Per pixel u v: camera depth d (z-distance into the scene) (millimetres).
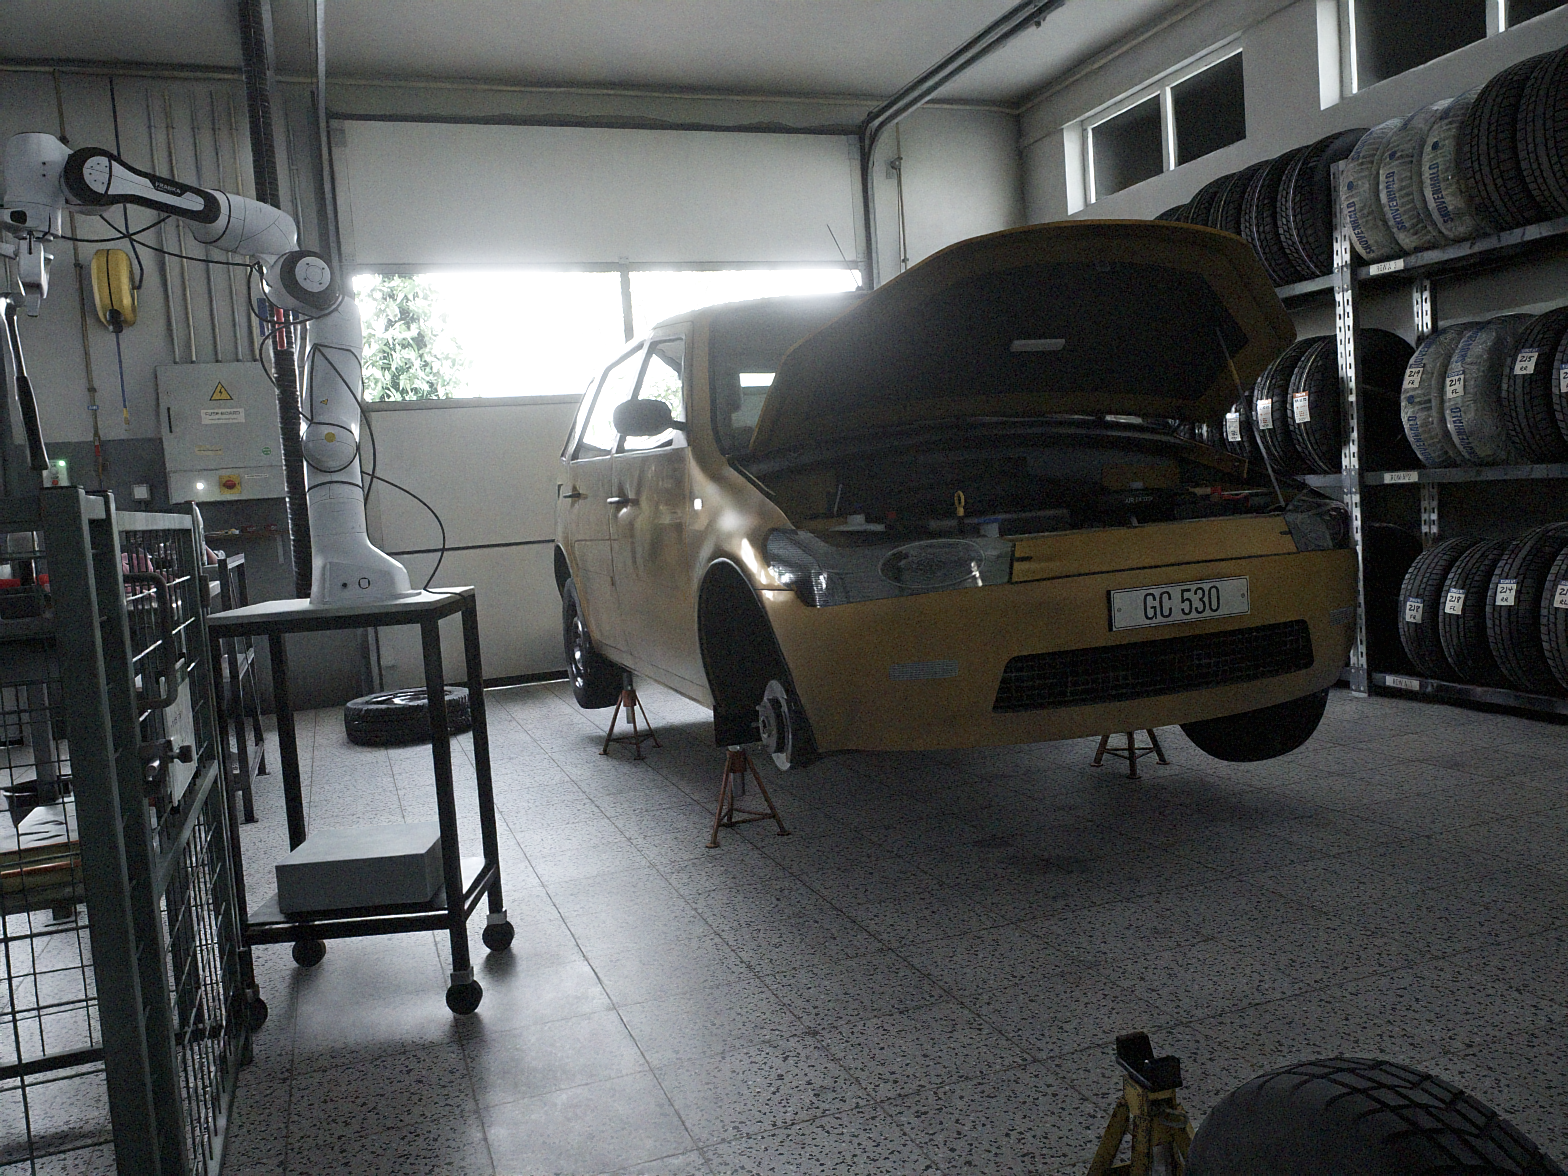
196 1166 1669
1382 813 3440
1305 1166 1033
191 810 1883
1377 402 5419
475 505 7006
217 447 6444
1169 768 4117
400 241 6810
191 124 6490
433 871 2601
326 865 2537
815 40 6746
